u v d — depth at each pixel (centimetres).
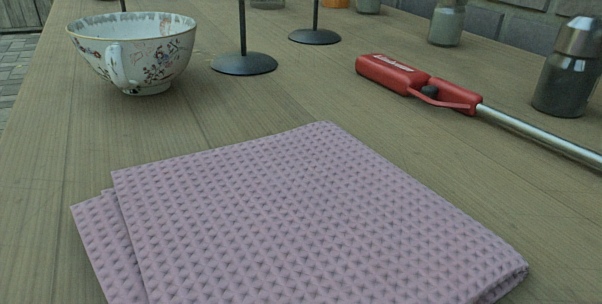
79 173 23.0
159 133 27.6
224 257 16.3
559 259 18.7
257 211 18.9
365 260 16.5
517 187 23.8
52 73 36.7
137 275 15.6
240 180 21.1
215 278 15.3
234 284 15.1
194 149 26.0
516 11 55.9
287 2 73.6
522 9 55.1
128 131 27.7
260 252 16.6
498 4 58.3
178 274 15.3
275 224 18.2
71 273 16.7
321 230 18.0
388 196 20.3
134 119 29.3
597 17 29.9
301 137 25.3
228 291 14.8
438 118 31.9
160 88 33.6
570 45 30.6
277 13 64.6
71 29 30.9
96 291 15.9
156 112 30.5
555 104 32.6
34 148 25.2
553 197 23.1
